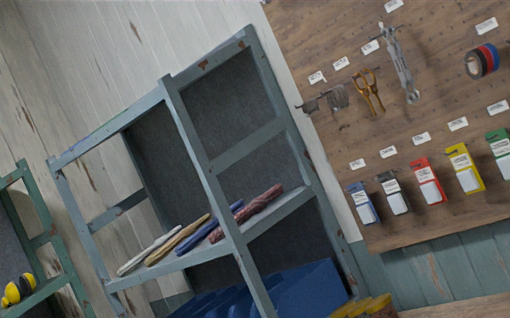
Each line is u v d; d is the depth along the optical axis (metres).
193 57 4.292
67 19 5.013
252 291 3.787
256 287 3.774
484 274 3.436
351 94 3.559
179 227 4.770
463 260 3.489
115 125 4.132
